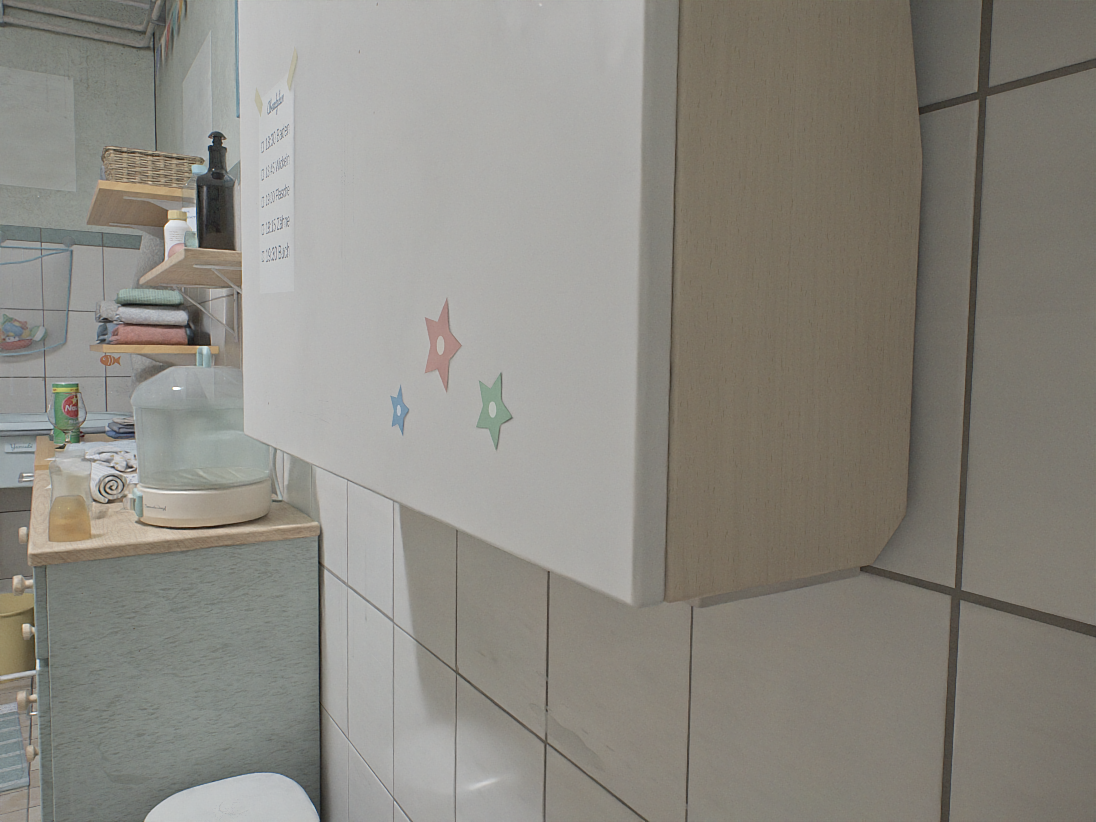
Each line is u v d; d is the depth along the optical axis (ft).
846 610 1.587
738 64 1.160
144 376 9.557
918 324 1.440
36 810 6.581
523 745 2.700
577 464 1.242
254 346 3.131
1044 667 1.272
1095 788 1.214
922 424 1.439
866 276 1.337
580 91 1.209
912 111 1.370
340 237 2.196
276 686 4.570
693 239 1.138
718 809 1.909
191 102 8.146
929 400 1.427
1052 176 1.244
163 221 8.251
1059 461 1.246
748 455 1.223
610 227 1.154
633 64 1.100
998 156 1.313
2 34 9.718
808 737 1.675
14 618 9.004
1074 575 1.232
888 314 1.373
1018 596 1.304
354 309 2.113
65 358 10.285
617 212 1.139
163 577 4.225
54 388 7.708
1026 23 1.270
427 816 3.419
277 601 4.541
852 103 1.291
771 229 1.216
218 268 4.821
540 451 1.334
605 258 1.166
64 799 4.056
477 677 2.979
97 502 5.102
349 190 2.122
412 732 3.539
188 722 4.338
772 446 1.249
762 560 1.254
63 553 3.947
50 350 10.195
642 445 1.118
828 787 1.635
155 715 4.250
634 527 1.127
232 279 5.742
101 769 4.134
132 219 8.150
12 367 9.997
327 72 2.256
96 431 9.019
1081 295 1.213
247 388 3.260
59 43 10.023
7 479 8.775
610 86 1.145
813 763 1.666
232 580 4.407
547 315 1.304
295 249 2.589
